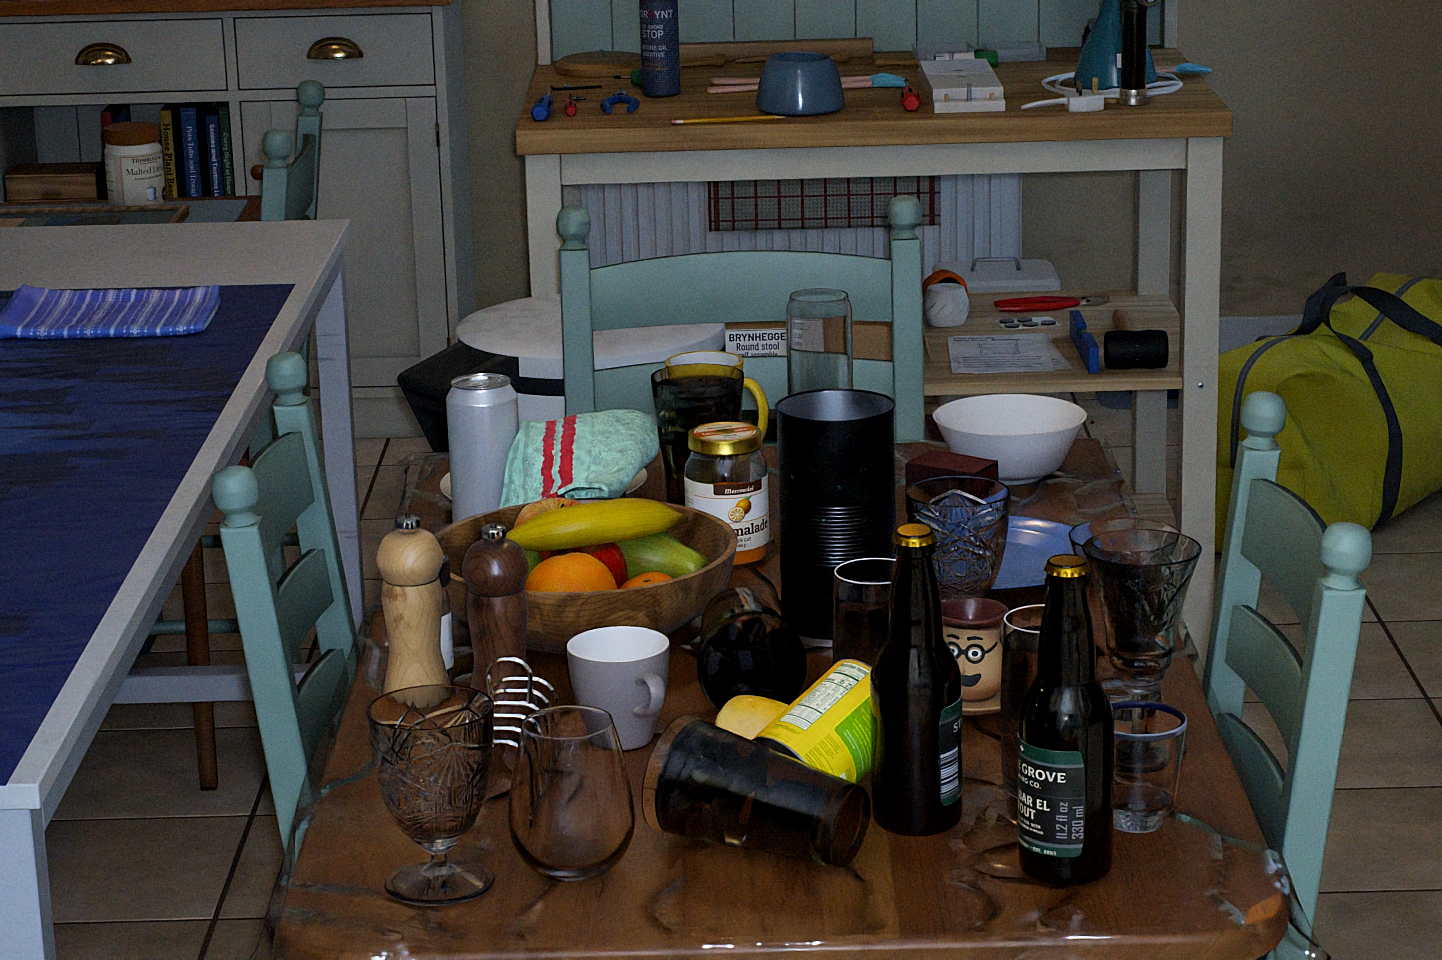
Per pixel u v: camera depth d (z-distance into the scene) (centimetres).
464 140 621.3
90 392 326.6
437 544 249.8
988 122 440.3
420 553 248.1
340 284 403.8
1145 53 445.1
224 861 415.0
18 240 398.8
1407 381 535.0
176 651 494.1
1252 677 283.4
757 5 494.6
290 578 301.9
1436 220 636.1
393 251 595.3
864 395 270.5
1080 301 496.8
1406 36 625.3
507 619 246.4
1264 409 283.4
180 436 309.8
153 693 420.1
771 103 445.2
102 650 251.0
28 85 585.4
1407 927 386.3
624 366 375.7
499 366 390.2
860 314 374.2
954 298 484.1
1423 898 394.2
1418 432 533.5
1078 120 440.3
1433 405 538.3
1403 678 468.0
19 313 353.6
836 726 229.8
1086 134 440.8
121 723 464.3
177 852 418.2
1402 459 530.3
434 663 251.5
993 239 629.1
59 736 233.2
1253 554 284.3
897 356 373.4
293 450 305.8
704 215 628.2
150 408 320.0
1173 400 616.1
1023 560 286.3
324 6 578.6
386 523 554.3
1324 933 385.3
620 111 453.0
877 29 495.7
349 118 587.2
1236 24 624.6
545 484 289.5
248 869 412.3
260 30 582.4
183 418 316.1
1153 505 506.0
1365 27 624.8
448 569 259.1
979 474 298.3
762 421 311.6
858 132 440.7
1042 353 468.7
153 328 347.7
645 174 445.5
